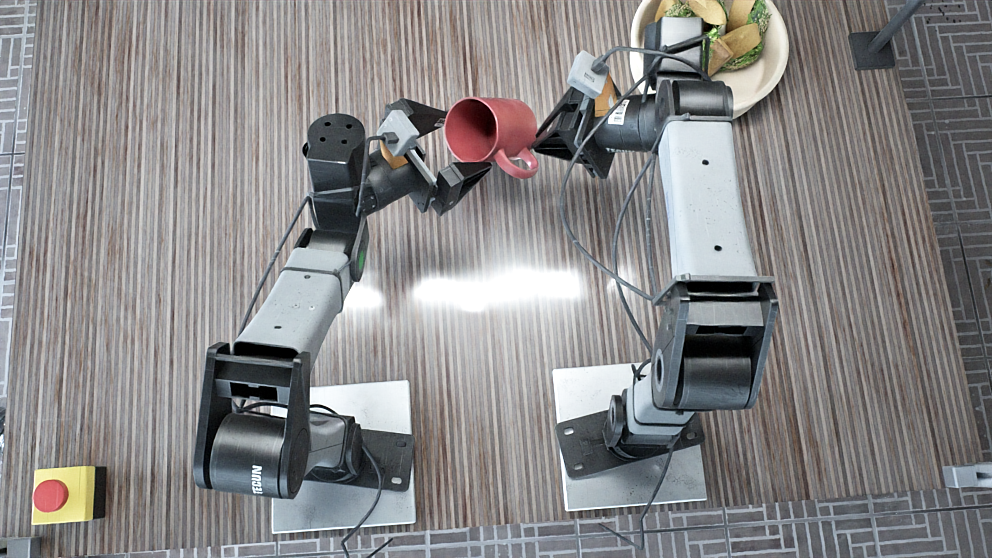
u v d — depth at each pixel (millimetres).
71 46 1173
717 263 620
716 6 1077
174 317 1074
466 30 1180
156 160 1129
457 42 1175
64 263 1092
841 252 1098
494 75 1162
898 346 1066
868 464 1028
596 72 789
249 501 1016
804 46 1175
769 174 1125
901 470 1026
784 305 1079
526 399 1048
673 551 1747
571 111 873
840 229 1106
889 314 1077
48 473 971
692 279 602
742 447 1033
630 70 1164
